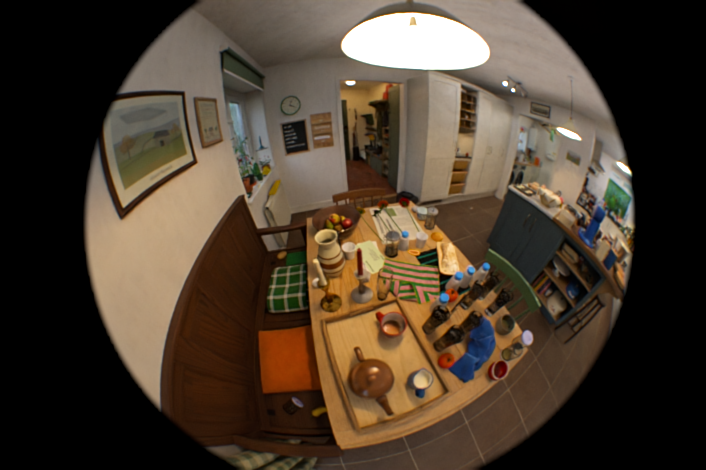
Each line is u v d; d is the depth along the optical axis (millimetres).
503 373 264
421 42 225
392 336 452
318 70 1566
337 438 193
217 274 590
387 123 3437
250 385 430
